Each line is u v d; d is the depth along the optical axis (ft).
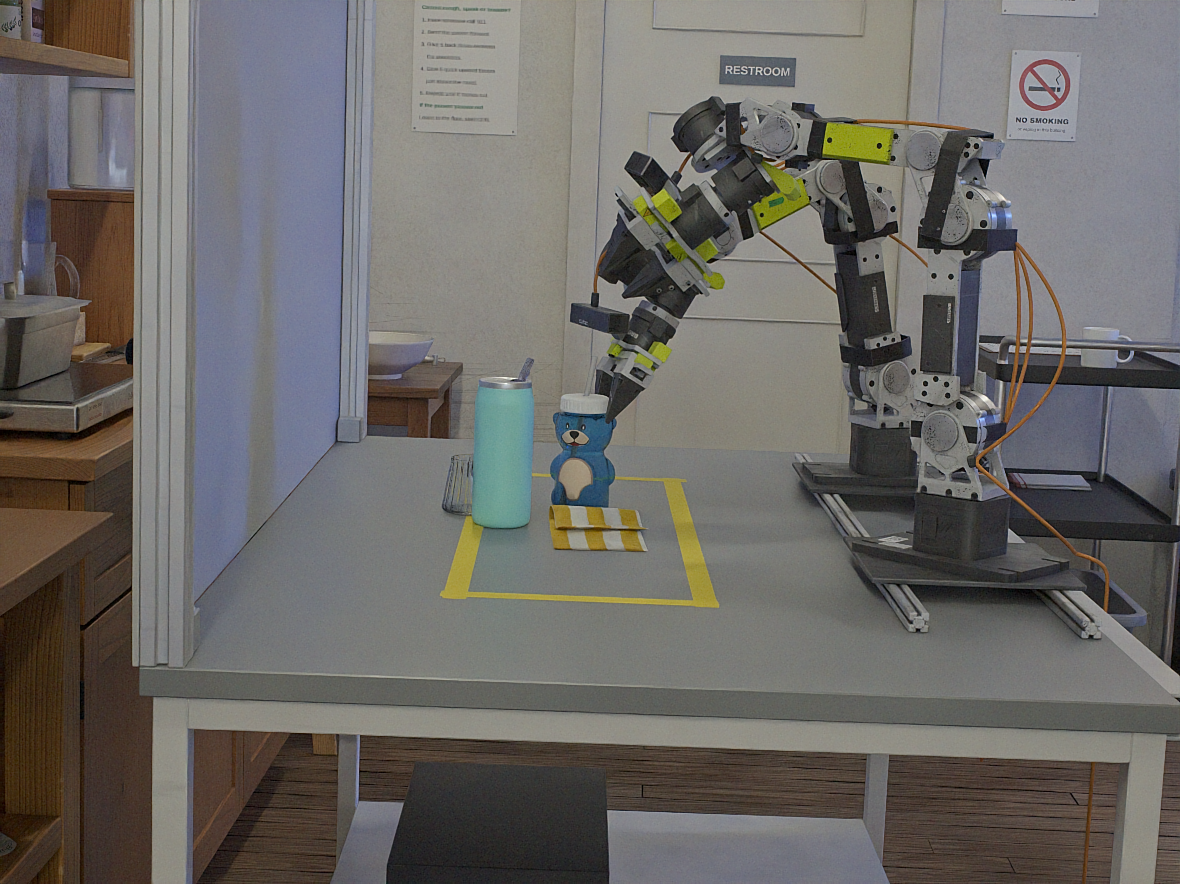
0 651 7.988
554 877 6.997
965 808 12.969
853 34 16.610
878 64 16.659
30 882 7.486
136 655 5.505
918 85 16.526
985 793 13.300
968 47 16.519
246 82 6.905
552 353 17.005
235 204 6.778
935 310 6.892
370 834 9.909
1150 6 16.422
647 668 5.709
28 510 7.505
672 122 16.785
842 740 5.578
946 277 6.874
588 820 7.531
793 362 17.047
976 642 6.182
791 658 5.890
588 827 7.452
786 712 5.532
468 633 6.044
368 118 9.799
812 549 7.589
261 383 7.488
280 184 7.773
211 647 5.755
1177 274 16.873
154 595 5.480
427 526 7.753
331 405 9.681
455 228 16.877
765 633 6.193
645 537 7.700
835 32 16.619
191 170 5.345
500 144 16.762
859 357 8.658
